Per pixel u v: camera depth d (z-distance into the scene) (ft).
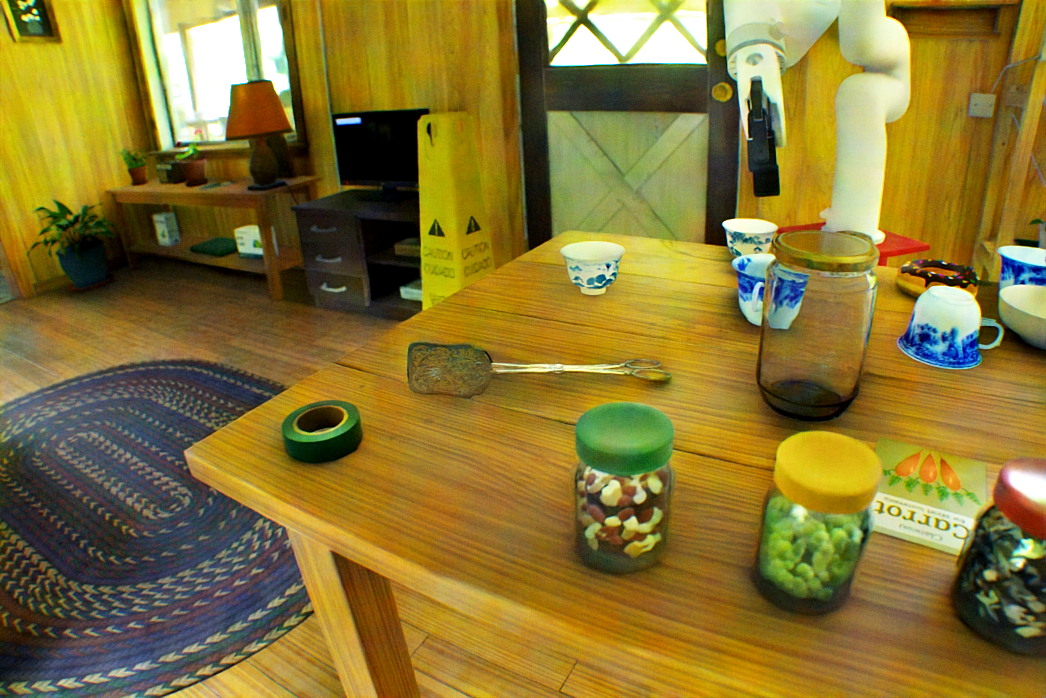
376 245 8.701
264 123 8.658
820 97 6.185
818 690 0.836
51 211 10.481
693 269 2.737
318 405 1.619
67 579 4.067
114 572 4.146
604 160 7.753
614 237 3.286
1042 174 5.341
